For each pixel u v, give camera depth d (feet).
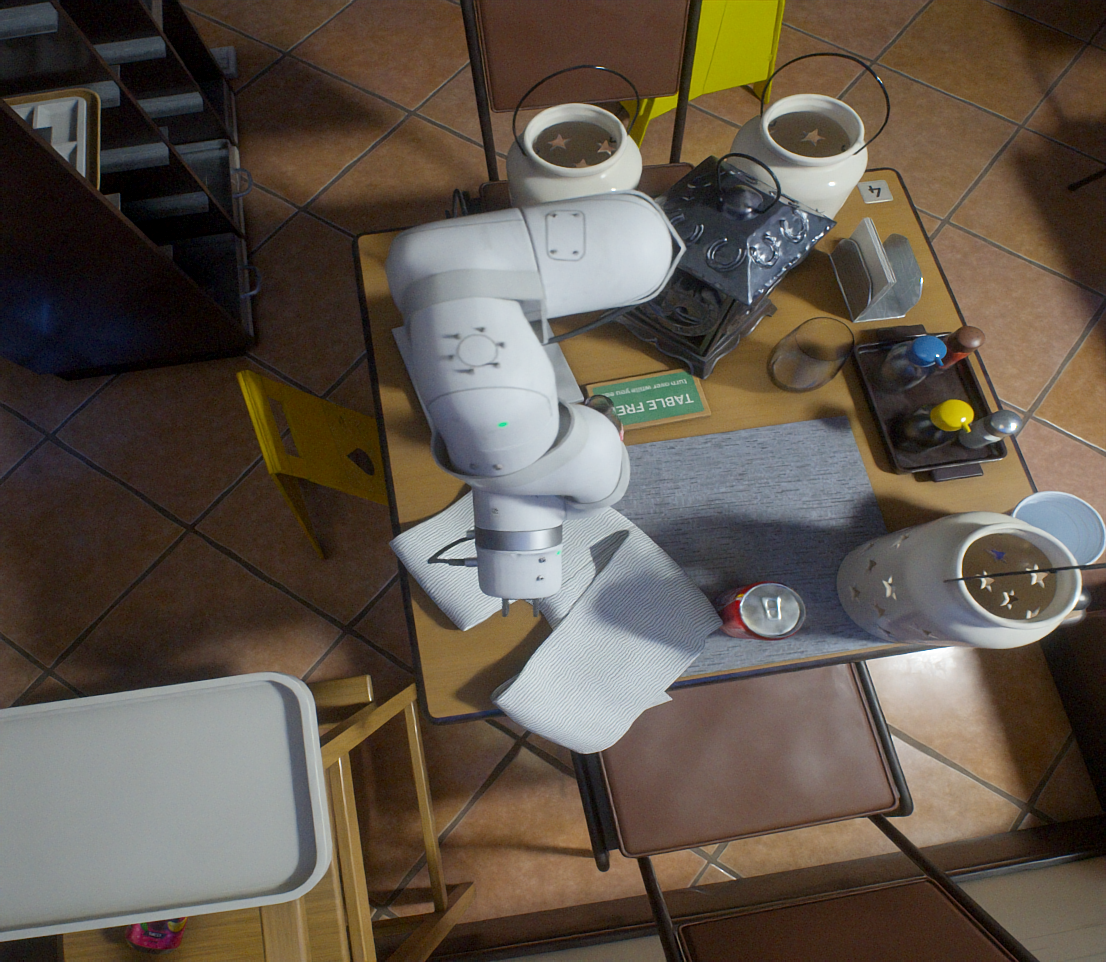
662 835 3.066
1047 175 5.854
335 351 5.425
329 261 5.657
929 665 4.723
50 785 2.398
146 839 2.348
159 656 4.777
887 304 2.873
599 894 4.344
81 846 2.342
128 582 4.925
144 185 4.637
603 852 3.187
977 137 5.971
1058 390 5.288
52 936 3.235
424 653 2.499
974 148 5.937
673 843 3.066
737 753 3.160
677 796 3.097
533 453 1.473
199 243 5.338
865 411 2.749
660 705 3.216
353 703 3.697
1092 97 6.097
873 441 2.713
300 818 2.365
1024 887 3.744
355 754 4.590
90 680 4.734
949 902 2.484
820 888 4.031
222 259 5.317
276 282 5.606
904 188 3.049
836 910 2.537
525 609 2.541
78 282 4.054
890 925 2.412
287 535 5.012
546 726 2.371
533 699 2.360
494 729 4.629
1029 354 5.375
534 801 4.502
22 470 5.170
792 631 2.131
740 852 4.406
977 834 4.420
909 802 3.233
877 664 4.728
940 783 4.510
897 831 2.988
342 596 4.886
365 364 5.391
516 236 1.284
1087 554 2.237
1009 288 5.542
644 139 5.980
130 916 2.234
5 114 2.793
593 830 3.210
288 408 3.509
